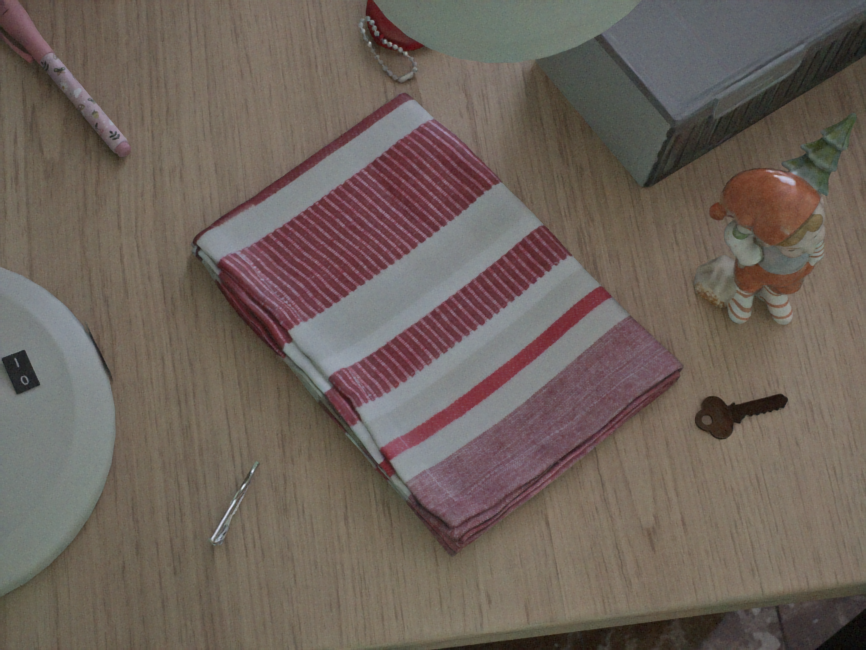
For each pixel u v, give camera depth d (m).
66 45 0.971
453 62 0.983
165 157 0.943
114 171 0.937
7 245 0.912
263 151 0.949
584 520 0.866
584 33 0.670
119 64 0.967
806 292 0.932
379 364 0.886
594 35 0.673
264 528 0.853
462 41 0.675
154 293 0.906
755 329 0.920
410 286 0.907
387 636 0.833
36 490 0.825
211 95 0.962
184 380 0.885
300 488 0.863
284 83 0.969
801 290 0.933
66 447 0.836
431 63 0.982
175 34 0.979
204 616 0.831
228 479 0.863
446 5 0.661
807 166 0.837
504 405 0.881
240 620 0.832
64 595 0.831
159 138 0.948
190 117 0.955
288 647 0.827
